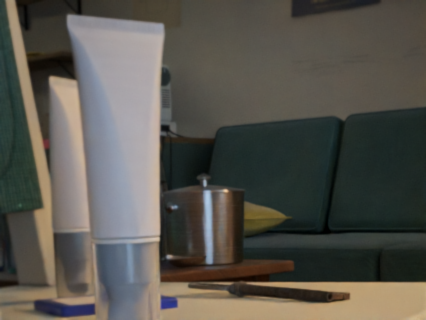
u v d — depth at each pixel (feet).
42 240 3.009
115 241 1.658
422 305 2.143
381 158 10.578
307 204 11.054
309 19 11.964
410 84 11.109
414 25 11.025
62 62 14.593
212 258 6.344
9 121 2.943
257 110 12.595
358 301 2.265
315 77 11.964
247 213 10.221
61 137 2.430
